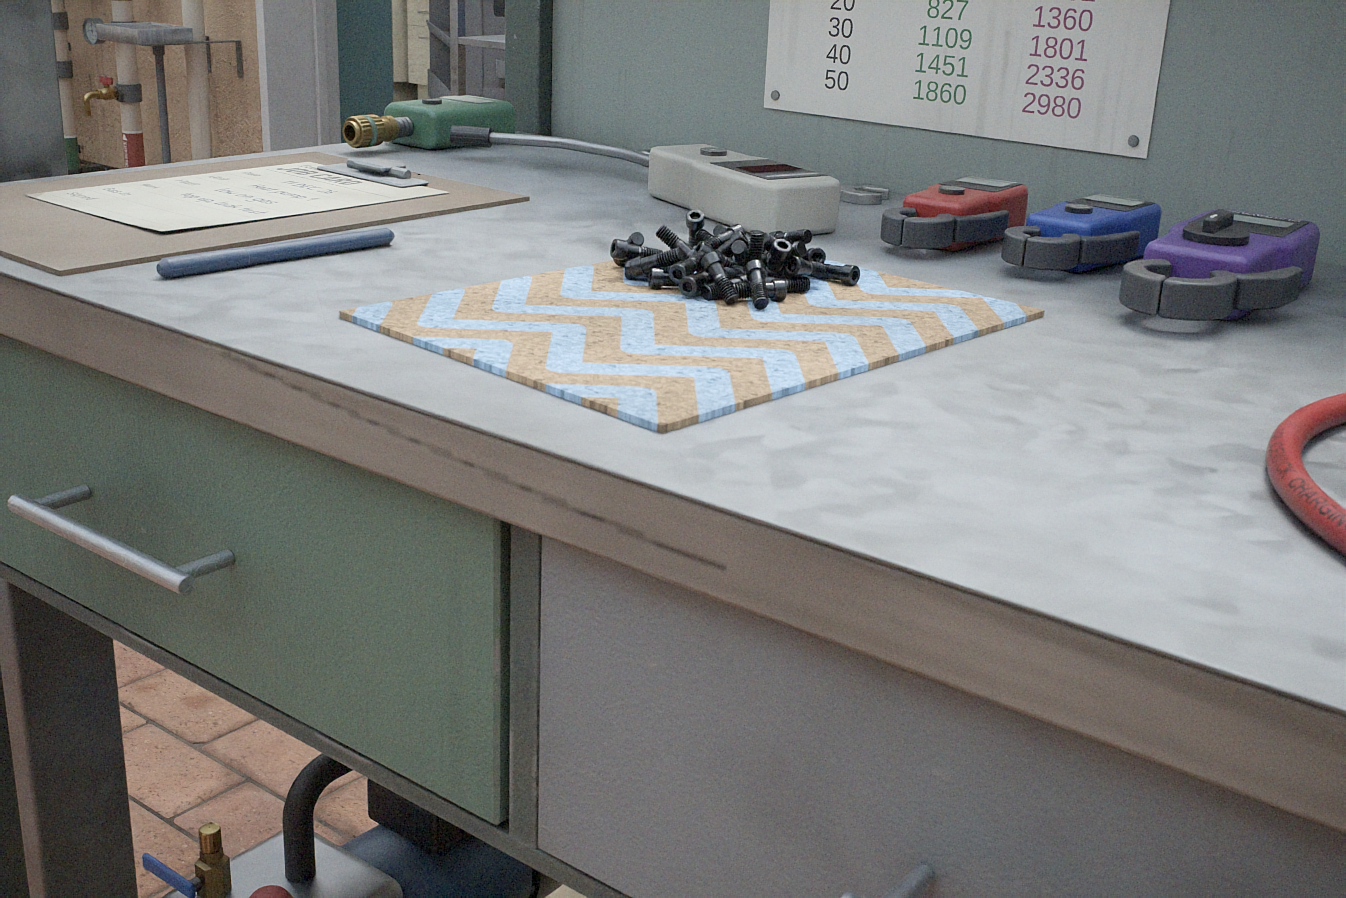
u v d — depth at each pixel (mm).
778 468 518
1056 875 458
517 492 544
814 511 482
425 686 631
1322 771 382
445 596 608
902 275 809
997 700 438
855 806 501
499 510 552
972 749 466
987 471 524
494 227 883
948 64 1022
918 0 1024
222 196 917
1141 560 456
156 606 752
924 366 645
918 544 460
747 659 515
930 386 618
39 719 1119
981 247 888
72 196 897
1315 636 411
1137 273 719
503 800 624
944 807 478
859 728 492
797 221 887
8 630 1087
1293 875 410
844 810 504
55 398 763
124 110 3791
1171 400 614
